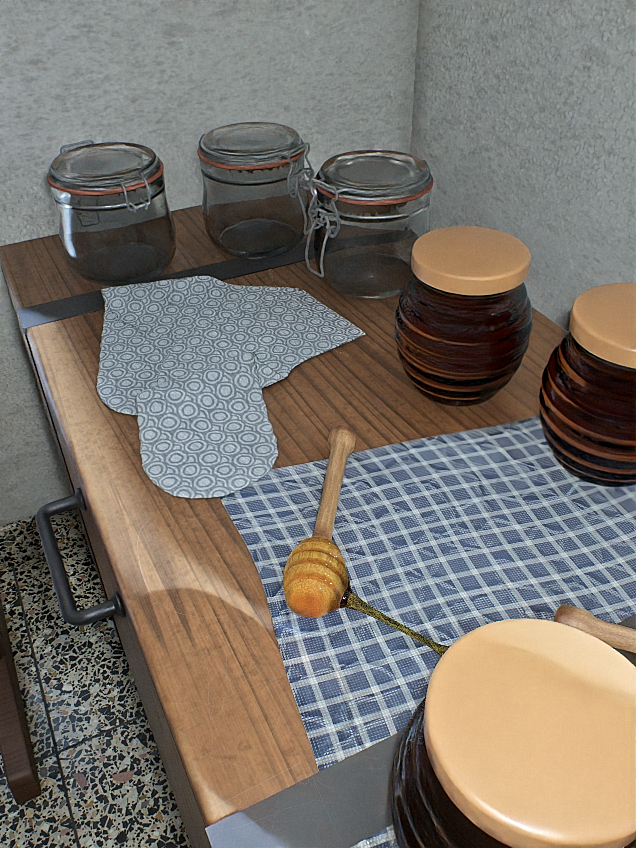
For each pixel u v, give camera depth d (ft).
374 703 1.254
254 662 1.321
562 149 2.522
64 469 3.197
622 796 0.768
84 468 1.721
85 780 2.826
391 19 2.972
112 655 3.244
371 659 1.319
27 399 3.198
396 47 3.048
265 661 1.323
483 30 2.697
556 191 2.606
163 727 1.554
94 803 2.760
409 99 3.206
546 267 2.768
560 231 2.646
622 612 1.388
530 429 1.797
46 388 1.991
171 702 1.266
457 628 1.367
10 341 3.019
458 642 0.913
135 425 1.838
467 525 1.562
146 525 1.579
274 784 1.155
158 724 1.814
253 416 1.841
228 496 1.638
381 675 1.294
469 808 0.781
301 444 1.773
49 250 2.583
